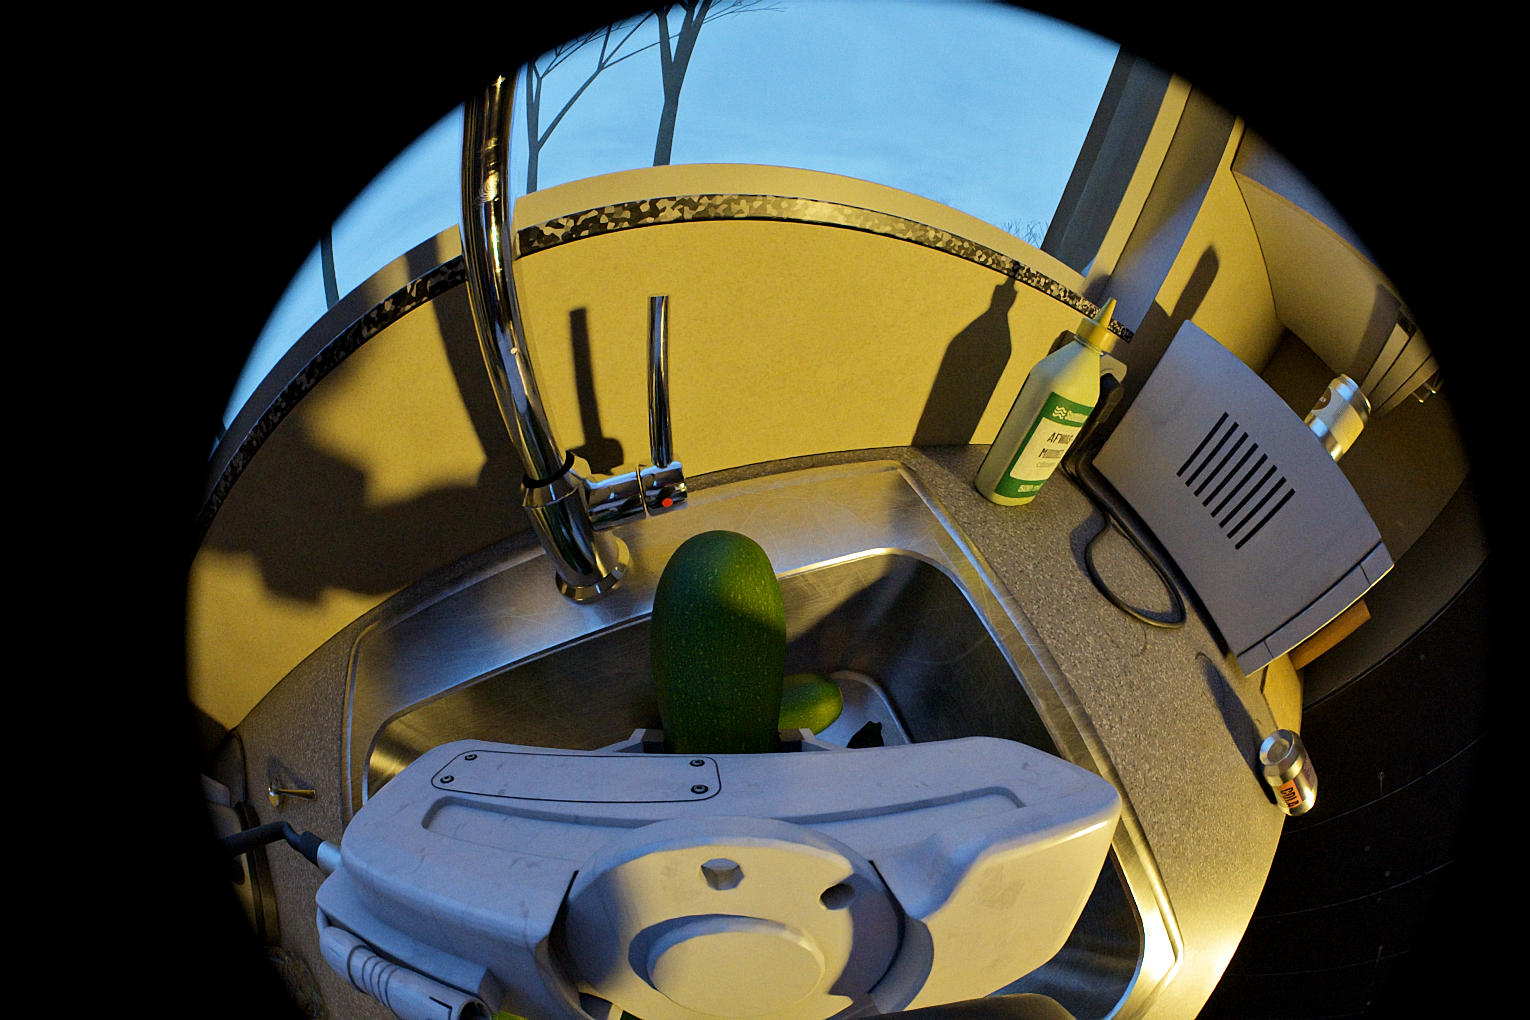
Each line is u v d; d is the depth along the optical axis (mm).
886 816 81
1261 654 255
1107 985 145
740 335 183
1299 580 191
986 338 246
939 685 309
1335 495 120
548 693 202
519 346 77
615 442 206
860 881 52
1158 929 149
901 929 57
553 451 125
